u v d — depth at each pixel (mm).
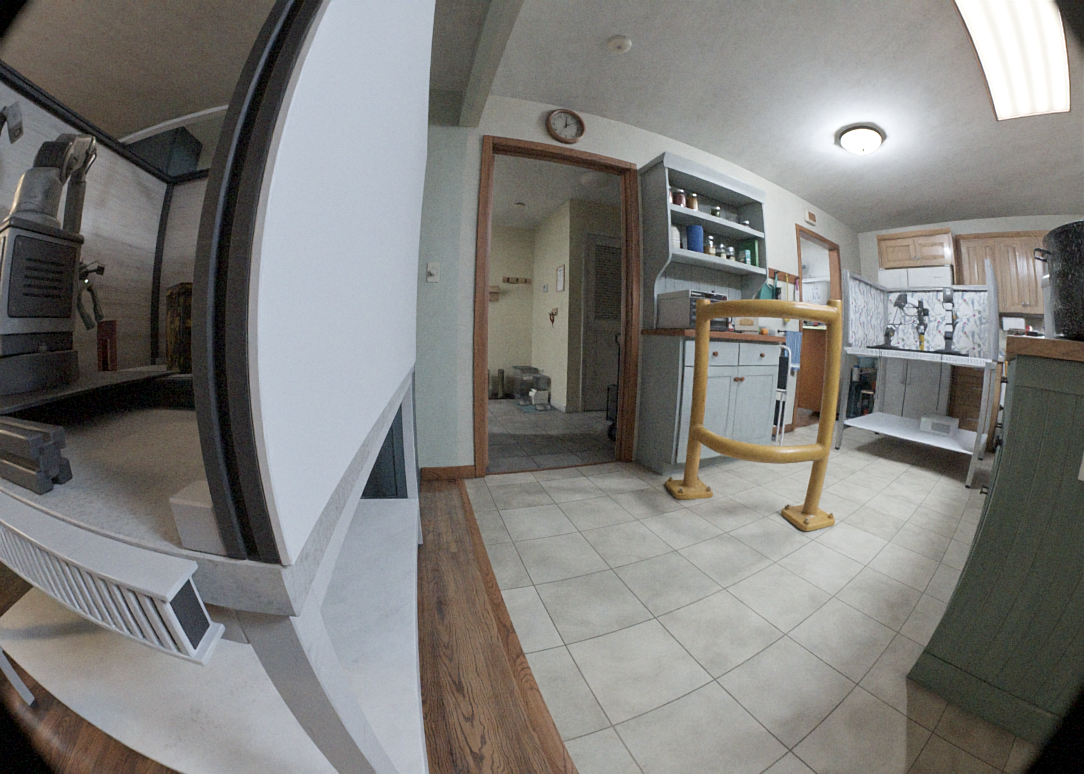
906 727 222
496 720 563
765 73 1335
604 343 4124
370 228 315
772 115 1719
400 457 1409
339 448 220
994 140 676
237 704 285
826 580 917
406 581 786
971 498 1026
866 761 209
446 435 2041
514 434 3115
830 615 739
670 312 2134
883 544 1004
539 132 2027
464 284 1993
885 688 375
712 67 1421
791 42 1018
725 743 430
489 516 1630
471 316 2023
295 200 128
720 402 2123
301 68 97
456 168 1902
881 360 2718
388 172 381
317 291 175
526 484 2036
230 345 104
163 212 863
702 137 2229
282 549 115
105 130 825
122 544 82
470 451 2093
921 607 570
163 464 175
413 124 579
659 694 622
